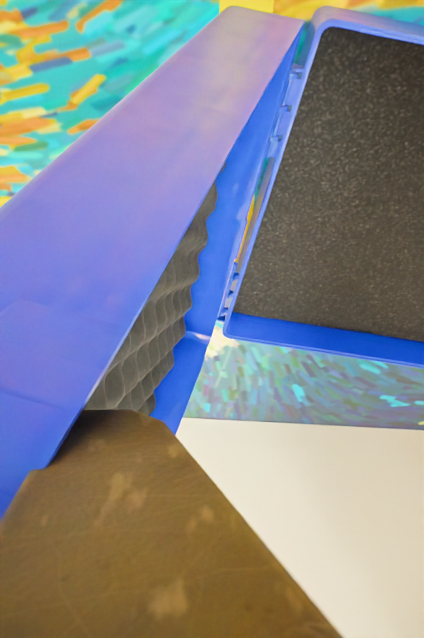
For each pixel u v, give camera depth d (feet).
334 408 1.810
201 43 0.665
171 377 1.263
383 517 1.643
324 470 1.752
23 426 0.228
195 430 1.843
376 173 1.143
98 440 0.239
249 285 1.384
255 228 1.157
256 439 1.827
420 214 1.213
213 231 1.137
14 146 1.164
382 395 1.749
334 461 1.777
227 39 0.691
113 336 0.279
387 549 1.572
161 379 1.181
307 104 1.043
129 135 0.453
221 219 1.113
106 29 0.989
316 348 1.425
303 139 1.095
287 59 0.877
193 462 0.219
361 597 1.473
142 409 1.087
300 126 1.075
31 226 0.341
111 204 0.372
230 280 1.249
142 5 0.958
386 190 1.172
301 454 1.792
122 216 0.363
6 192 1.248
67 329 0.279
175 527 0.176
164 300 0.901
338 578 1.507
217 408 1.834
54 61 1.033
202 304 1.288
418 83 1.007
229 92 0.556
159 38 0.997
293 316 1.459
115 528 0.175
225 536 0.171
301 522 1.621
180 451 0.229
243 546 0.166
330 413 1.831
